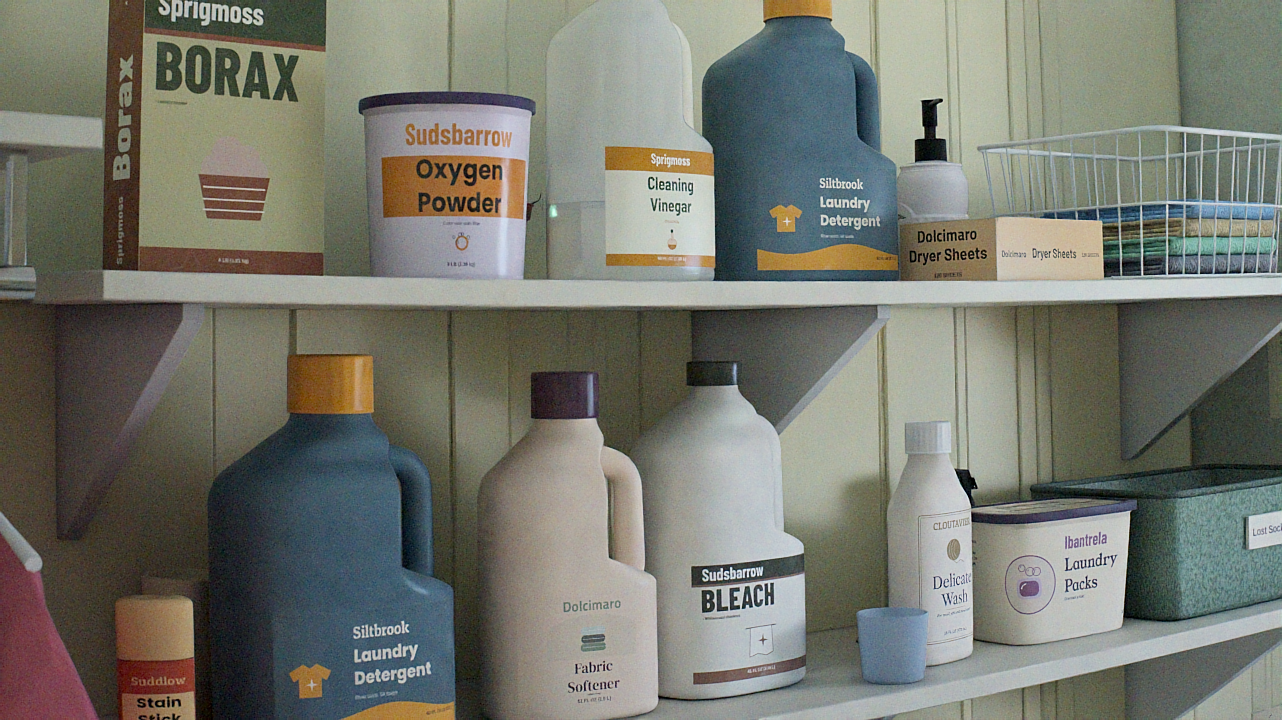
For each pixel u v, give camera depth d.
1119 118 2.259
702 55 1.871
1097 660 1.686
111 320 1.330
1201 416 2.265
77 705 0.876
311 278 1.253
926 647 1.640
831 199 1.711
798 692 1.538
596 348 1.744
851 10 2.005
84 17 1.474
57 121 1.110
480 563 1.446
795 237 1.686
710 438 1.553
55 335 1.421
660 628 1.524
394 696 1.315
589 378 1.483
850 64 1.752
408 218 1.406
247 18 1.378
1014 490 2.064
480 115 1.422
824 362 1.669
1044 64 2.186
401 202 1.410
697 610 1.516
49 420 1.407
